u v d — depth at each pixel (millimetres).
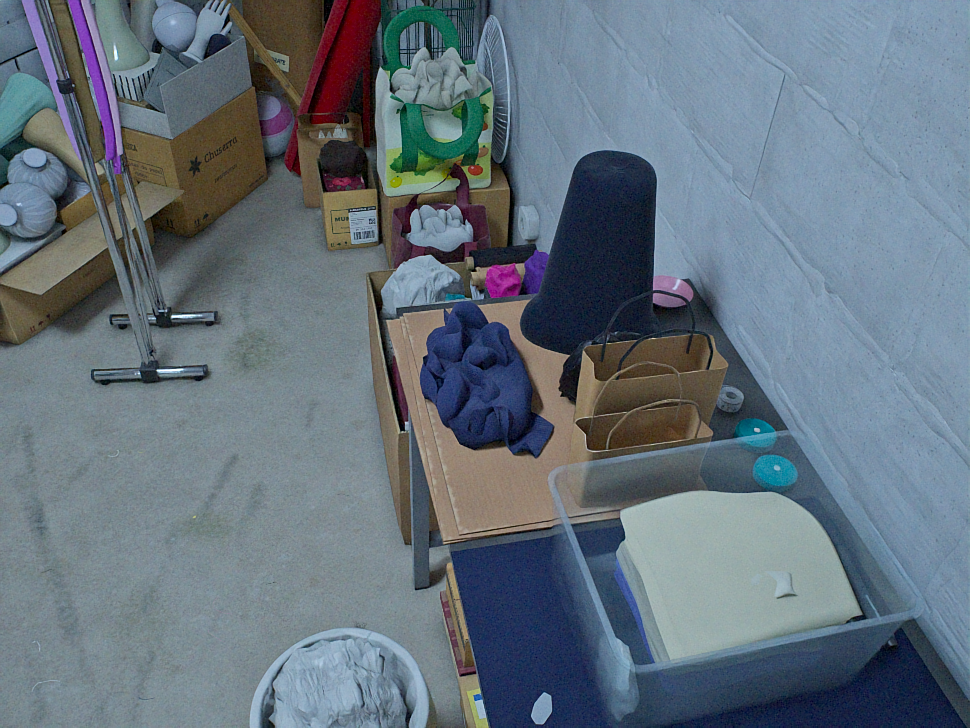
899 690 1021
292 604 1980
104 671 1846
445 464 1244
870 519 1164
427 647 1913
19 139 2664
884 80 1040
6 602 1960
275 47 3451
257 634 1921
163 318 2650
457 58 2592
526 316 1443
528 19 2483
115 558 2055
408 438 1855
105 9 2712
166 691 1818
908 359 1054
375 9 2881
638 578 1045
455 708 1812
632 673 959
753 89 1331
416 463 1730
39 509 2154
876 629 1069
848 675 1033
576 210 1297
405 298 2179
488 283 2120
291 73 3477
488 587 1102
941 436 1012
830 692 1016
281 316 2748
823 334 1221
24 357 2561
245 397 2472
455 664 1852
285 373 2552
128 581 2010
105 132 2026
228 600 1982
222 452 2314
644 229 1299
